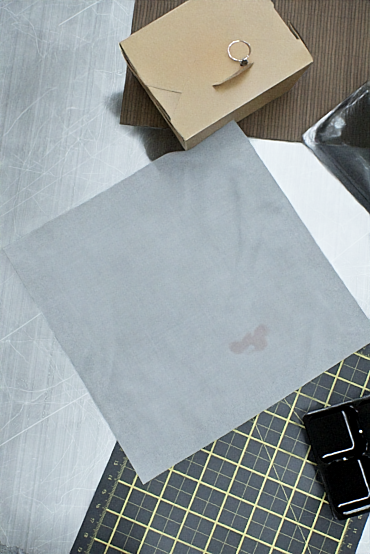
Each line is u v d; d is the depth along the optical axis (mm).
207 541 707
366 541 709
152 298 745
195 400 727
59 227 758
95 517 711
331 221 760
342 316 741
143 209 761
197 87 712
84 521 710
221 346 735
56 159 772
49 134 776
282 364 732
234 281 746
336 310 742
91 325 742
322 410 700
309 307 742
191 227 758
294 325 738
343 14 793
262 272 749
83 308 745
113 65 788
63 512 715
